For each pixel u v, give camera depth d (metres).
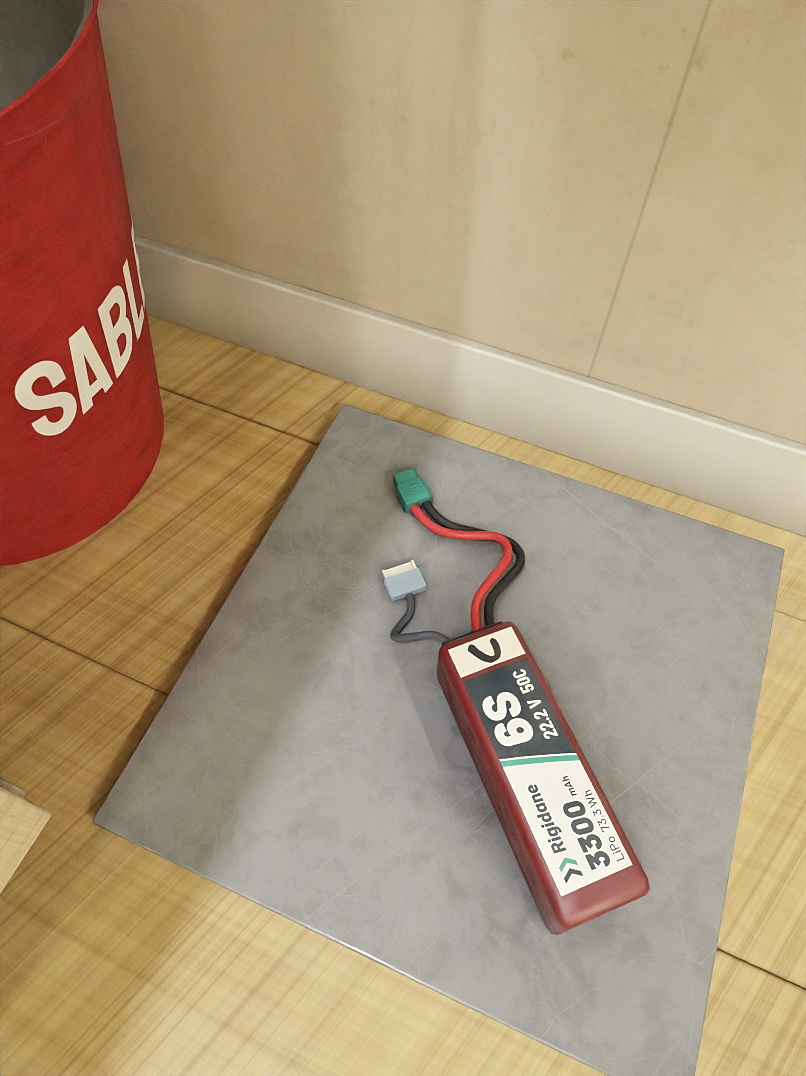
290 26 0.348
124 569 0.454
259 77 0.376
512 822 0.334
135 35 0.387
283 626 0.424
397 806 0.373
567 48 0.307
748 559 0.448
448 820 0.370
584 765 0.339
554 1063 0.326
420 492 0.461
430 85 0.343
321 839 0.365
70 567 0.454
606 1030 0.325
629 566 0.446
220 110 0.402
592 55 0.305
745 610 0.431
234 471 0.493
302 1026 0.333
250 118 0.398
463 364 0.469
